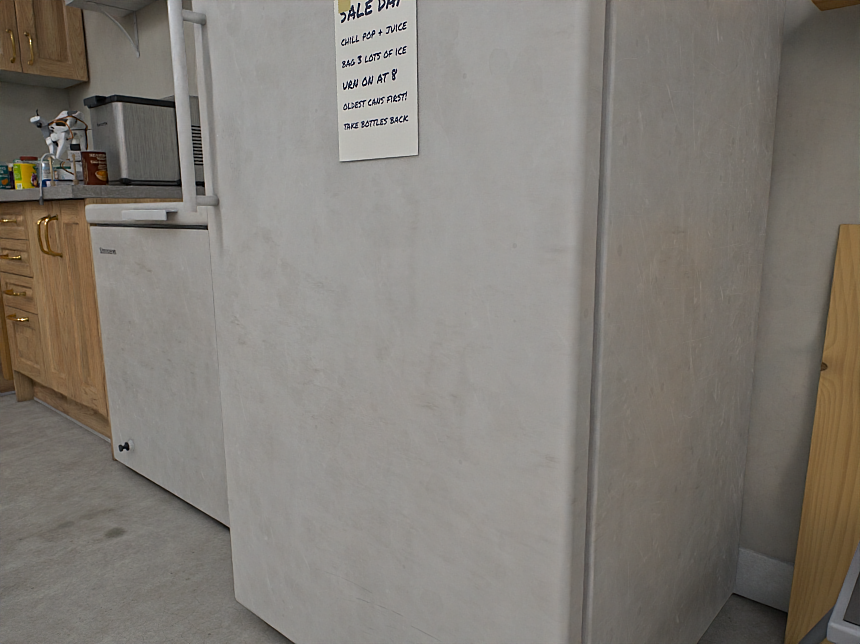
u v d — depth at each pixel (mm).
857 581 632
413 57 775
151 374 1775
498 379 762
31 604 1364
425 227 805
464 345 790
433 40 754
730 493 1216
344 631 1052
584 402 719
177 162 2244
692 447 1018
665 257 846
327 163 913
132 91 2908
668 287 866
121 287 1825
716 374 1067
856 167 1129
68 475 2027
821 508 1168
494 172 723
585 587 798
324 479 1029
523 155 695
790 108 1184
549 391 716
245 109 1028
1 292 2731
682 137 842
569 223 670
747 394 1225
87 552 1569
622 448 813
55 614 1329
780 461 1283
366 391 927
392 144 819
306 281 985
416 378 855
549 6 649
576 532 742
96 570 1490
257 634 1260
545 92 666
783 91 1187
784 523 1295
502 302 742
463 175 753
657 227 815
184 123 1056
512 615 801
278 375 1074
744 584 1353
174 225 1606
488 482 796
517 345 736
